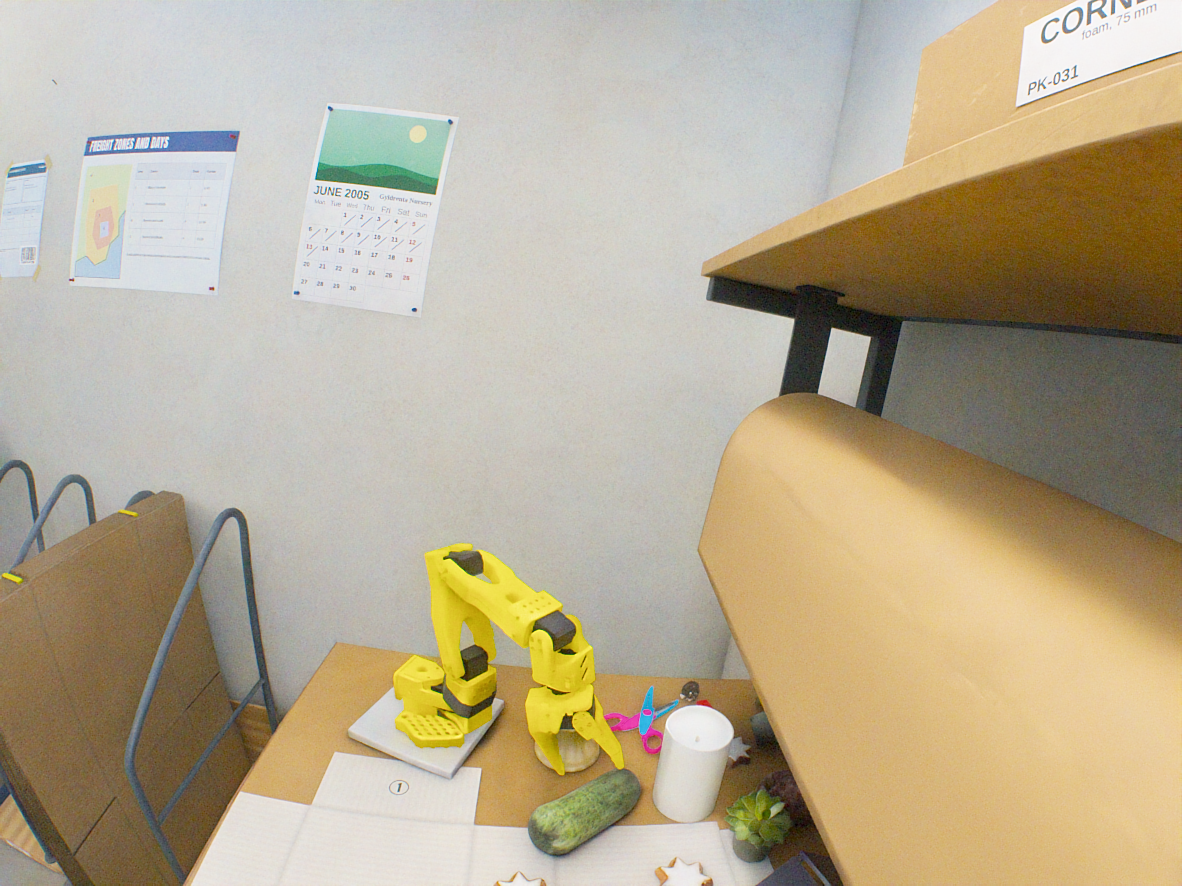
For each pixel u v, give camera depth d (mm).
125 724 660
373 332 995
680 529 1251
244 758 1068
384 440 1052
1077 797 123
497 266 1024
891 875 179
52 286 741
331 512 1058
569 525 1190
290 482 1020
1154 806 103
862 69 996
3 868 407
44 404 793
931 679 195
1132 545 178
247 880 312
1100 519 204
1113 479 405
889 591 241
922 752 186
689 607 1307
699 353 1161
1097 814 115
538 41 921
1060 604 168
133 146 733
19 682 418
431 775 518
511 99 942
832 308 587
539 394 1107
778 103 1059
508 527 1160
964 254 275
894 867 179
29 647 454
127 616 716
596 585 1239
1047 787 133
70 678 538
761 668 347
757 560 396
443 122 922
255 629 1020
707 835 531
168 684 818
